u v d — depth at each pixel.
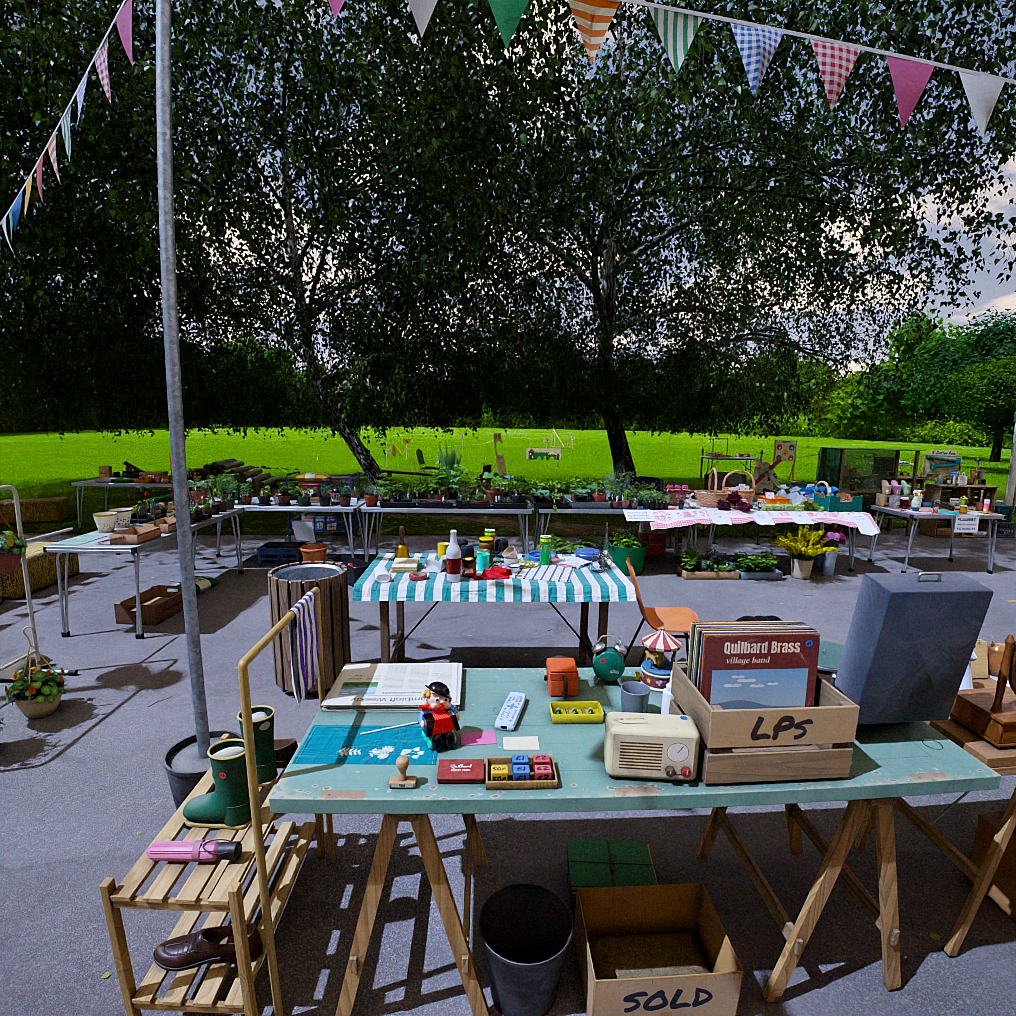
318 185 6.534
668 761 1.270
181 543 1.979
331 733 1.468
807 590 5.363
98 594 4.832
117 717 2.841
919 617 1.306
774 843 2.057
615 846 1.926
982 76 1.801
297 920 1.695
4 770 2.341
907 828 2.114
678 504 5.897
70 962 1.490
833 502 5.890
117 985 1.437
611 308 11.068
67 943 1.549
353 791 1.236
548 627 4.318
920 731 1.492
